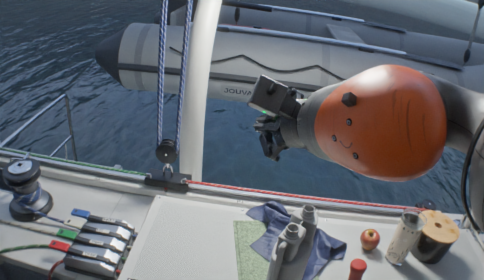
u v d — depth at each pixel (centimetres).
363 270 73.7
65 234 84.1
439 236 87.1
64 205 103.5
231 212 105.1
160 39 95.6
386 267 90.0
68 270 81.8
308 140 44.6
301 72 183.1
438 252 87.8
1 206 97.3
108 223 92.3
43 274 82.4
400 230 86.1
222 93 193.8
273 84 44.6
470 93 34.8
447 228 90.2
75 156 232.3
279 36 194.3
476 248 97.8
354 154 35.5
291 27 282.9
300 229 67.1
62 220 95.0
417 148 30.3
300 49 185.7
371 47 192.0
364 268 73.9
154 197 113.6
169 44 184.9
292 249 64.2
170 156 107.6
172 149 106.3
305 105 45.4
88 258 80.6
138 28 190.5
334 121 37.6
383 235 101.6
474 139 25.5
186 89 121.9
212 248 91.4
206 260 87.4
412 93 30.4
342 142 36.8
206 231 96.8
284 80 184.8
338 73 182.7
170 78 189.8
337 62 183.5
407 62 187.7
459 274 87.8
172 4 238.5
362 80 35.7
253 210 106.8
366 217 111.1
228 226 99.6
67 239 91.5
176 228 96.3
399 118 30.3
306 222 69.5
